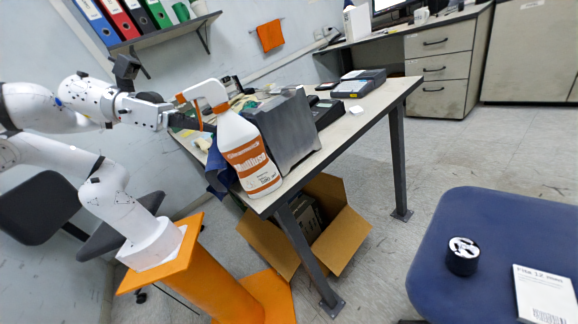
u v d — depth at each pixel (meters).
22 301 0.910
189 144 1.046
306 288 0.987
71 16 1.167
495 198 0.562
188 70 1.596
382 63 2.267
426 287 0.458
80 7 1.005
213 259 0.728
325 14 2.225
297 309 0.927
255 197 0.472
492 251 0.471
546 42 1.204
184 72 1.583
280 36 1.906
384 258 0.972
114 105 0.408
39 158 0.494
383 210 1.185
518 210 0.519
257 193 0.466
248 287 1.082
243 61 1.831
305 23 2.107
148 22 1.167
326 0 2.186
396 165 0.925
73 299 1.130
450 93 1.507
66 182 1.248
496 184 1.072
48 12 1.128
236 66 1.806
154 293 1.284
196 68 1.625
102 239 1.141
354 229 0.906
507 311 0.387
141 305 1.245
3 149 0.414
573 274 0.397
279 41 1.907
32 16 1.100
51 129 0.420
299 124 0.489
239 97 1.270
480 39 1.320
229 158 0.413
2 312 0.822
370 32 1.849
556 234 0.455
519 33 1.259
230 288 0.760
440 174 1.248
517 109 1.467
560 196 0.921
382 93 0.711
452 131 1.521
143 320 1.158
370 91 0.750
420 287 0.463
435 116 1.680
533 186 0.998
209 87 0.353
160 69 1.490
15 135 0.457
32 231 1.020
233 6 1.668
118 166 0.572
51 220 1.116
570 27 1.117
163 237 0.568
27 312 0.897
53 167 0.519
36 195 1.082
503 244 0.475
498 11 1.269
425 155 1.420
